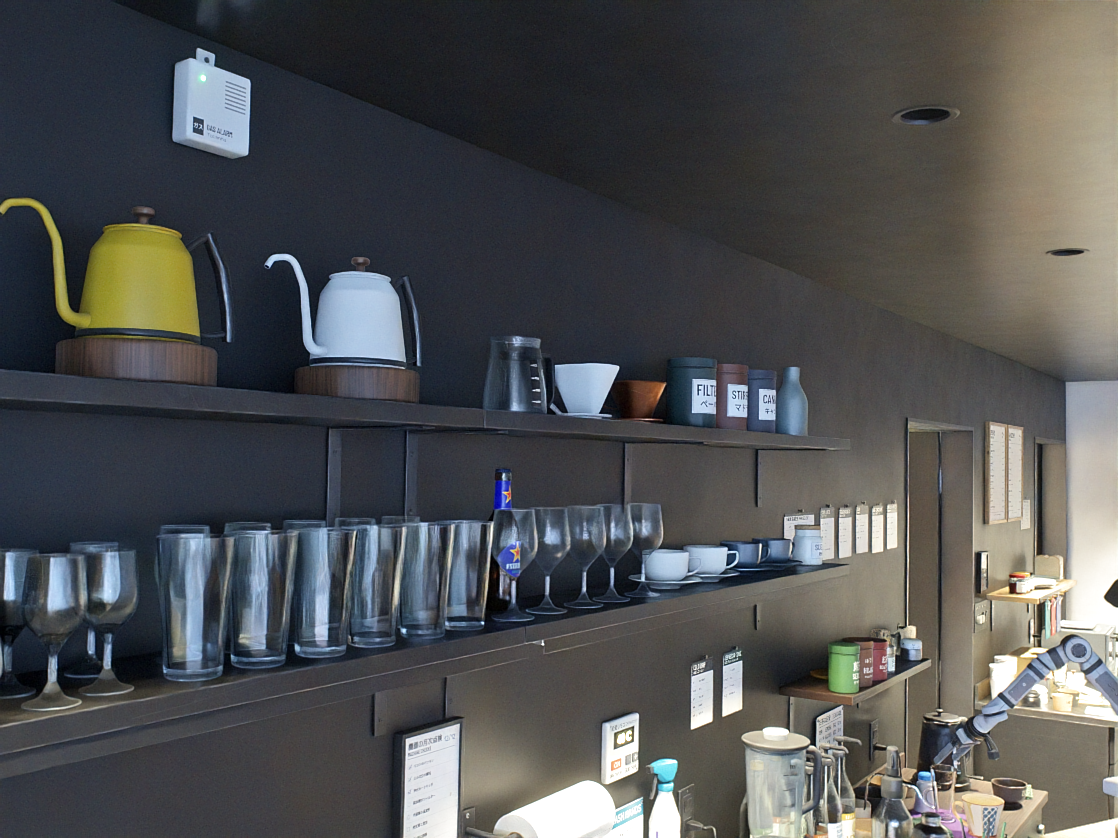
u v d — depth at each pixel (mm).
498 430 1564
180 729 1089
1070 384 6309
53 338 1199
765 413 2407
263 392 1175
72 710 993
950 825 3071
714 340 2545
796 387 2612
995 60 1398
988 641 4720
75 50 1223
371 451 1608
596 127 1709
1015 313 3631
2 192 1152
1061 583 5199
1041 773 4346
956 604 4514
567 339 2038
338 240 1557
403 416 1357
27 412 1173
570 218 2050
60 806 1199
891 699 3606
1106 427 6190
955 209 2202
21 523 1167
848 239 2510
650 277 2299
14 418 1161
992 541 4795
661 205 2214
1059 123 1646
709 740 2505
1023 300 3353
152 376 1096
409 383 1402
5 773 941
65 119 1212
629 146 1808
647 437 1861
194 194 1354
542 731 1959
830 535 3146
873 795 3192
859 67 1433
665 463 2345
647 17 1285
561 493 2016
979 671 4585
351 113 1580
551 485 1990
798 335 2969
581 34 1340
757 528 2734
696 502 2462
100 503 1244
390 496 1640
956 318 3775
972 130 1689
